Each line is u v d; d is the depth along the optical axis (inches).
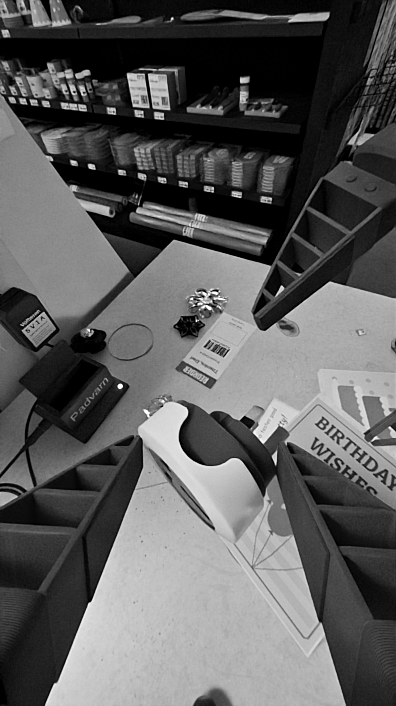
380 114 104.31
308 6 47.80
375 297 18.03
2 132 7.21
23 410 14.91
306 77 54.00
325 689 8.65
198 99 60.79
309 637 8.95
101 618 9.91
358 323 16.88
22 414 14.77
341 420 12.23
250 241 71.38
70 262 16.51
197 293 19.16
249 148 62.34
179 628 9.63
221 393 14.73
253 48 54.70
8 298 11.78
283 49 52.82
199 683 8.88
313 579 2.99
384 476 10.91
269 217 77.39
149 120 74.29
